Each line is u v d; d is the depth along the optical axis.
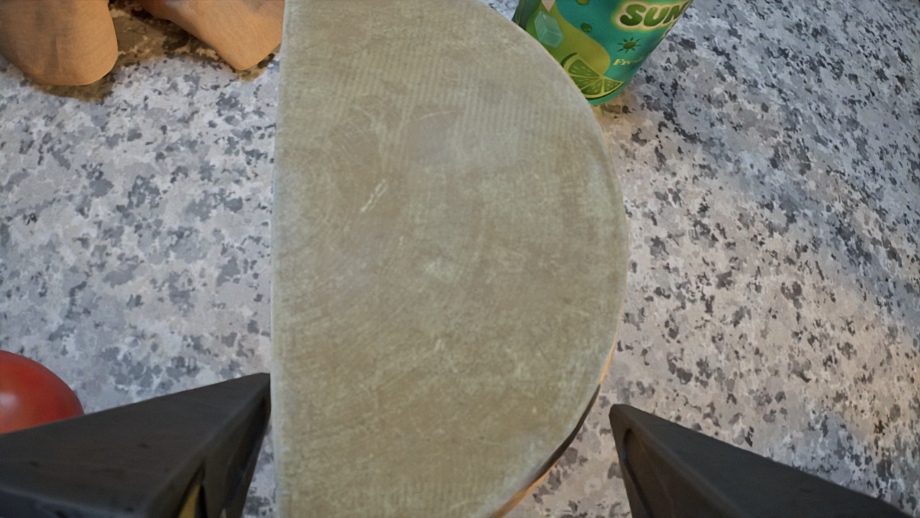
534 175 0.117
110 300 0.217
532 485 0.100
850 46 0.377
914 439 0.283
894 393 0.289
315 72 0.123
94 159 0.233
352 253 0.108
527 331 0.106
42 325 0.208
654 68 0.319
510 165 0.117
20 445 0.061
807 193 0.317
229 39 0.243
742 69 0.337
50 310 0.210
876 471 0.271
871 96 0.364
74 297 0.214
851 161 0.336
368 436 0.097
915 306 0.312
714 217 0.295
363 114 0.119
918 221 0.336
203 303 0.226
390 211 0.111
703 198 0.297
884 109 0.364
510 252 0.111
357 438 0.096
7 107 0.230
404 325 0.104
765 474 0.082
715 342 0.272
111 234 0.225
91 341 0.211
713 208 0.297
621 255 0.113
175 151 0.243
